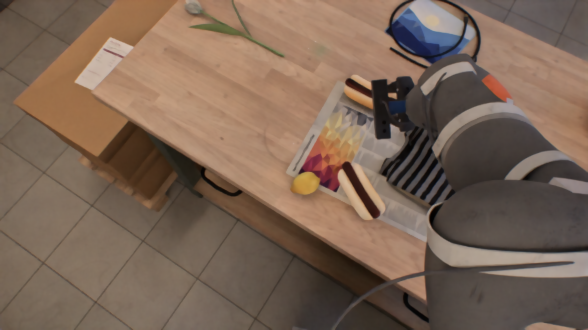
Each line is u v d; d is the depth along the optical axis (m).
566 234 0.361
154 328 1.696
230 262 1.800
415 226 0.956
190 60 1.127
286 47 1.146
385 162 1.009
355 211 0.969
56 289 1.750
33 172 1.950
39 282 1.760
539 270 0.360
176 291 1.752
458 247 0.382
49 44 2.232
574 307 0.366
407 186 0.955
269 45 1.149
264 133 1.045
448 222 0.407
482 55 1.143
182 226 1.859
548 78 1.116
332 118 1.062
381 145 1.034
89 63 1.456
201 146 1.029
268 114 1.065
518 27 2.307
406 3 1.205
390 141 1.039
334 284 1.769
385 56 1.138
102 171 1.862
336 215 0.965
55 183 1.931
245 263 1.799
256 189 0.988
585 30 2.304
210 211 1.887
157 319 1.709
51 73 1.439
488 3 2.371
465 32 1.171
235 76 1.109
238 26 1.173
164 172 1.802
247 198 1.741
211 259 1.805
